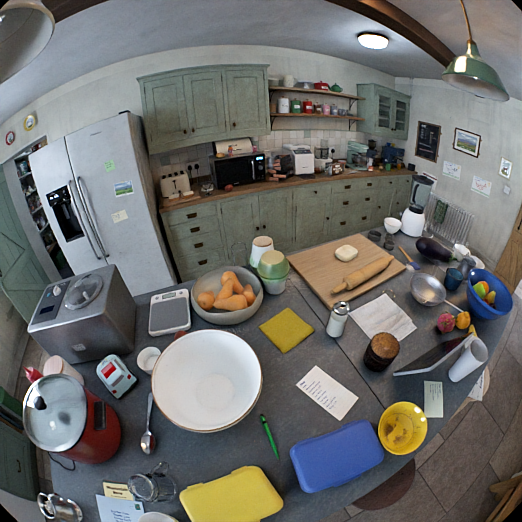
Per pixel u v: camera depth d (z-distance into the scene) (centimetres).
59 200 116.1
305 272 94.1
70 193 114.7
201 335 59.7
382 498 34.1
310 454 34.5
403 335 64.3
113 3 38.1
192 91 152.3
